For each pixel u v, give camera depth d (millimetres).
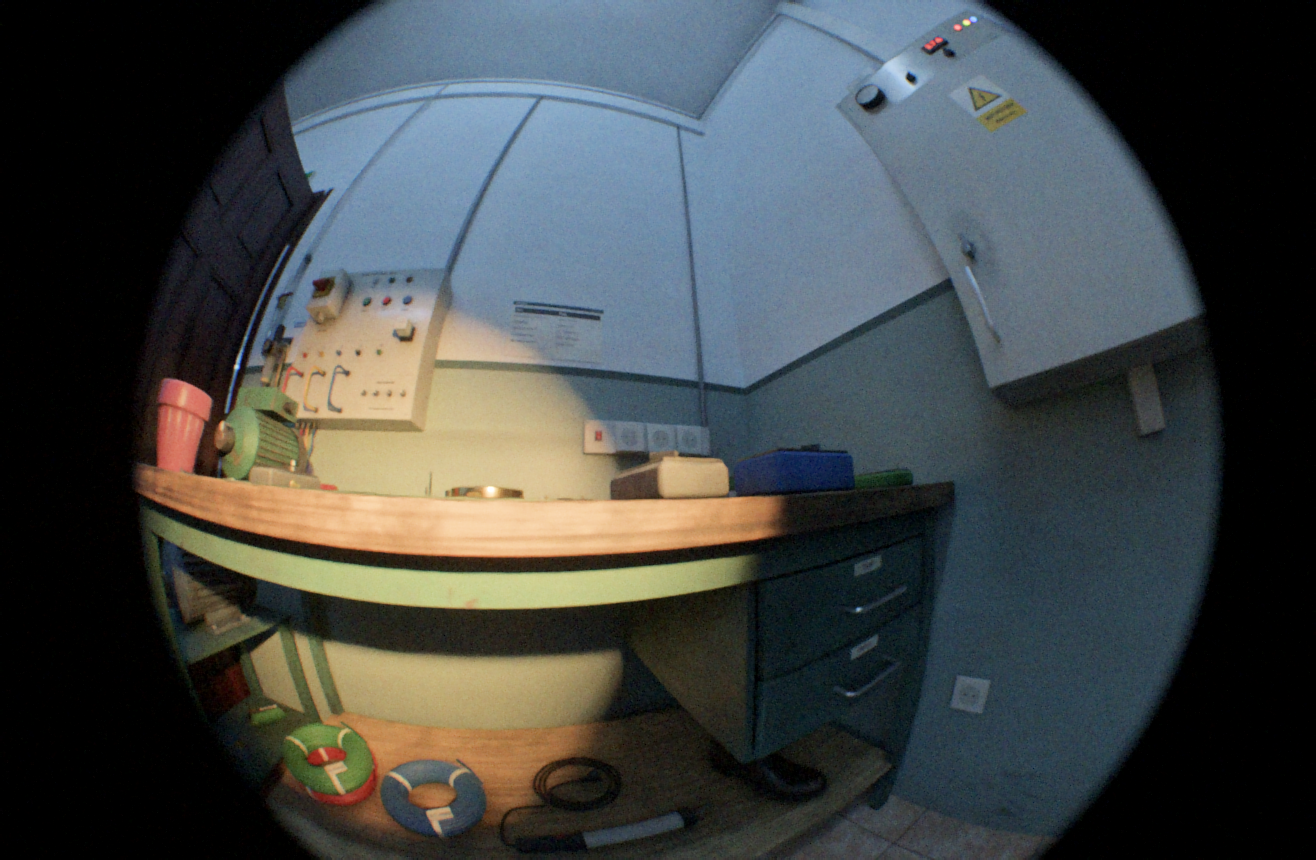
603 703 803
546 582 248
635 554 283
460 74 782
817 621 356
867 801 423
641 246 1138
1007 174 195
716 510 274
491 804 336
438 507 187
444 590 211
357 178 629
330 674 429
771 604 332
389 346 618
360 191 646
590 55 944
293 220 444
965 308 343
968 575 457
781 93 831
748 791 446
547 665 768
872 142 411
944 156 285
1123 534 161
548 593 247
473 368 828
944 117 239
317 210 537
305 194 433
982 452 457
